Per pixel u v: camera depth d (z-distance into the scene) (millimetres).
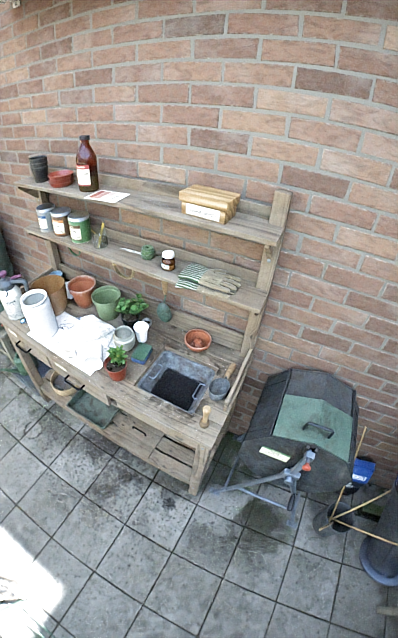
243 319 1225
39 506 1271
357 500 1330
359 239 821
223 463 1594
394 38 500
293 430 902
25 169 1429
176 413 1012
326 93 662
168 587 998
